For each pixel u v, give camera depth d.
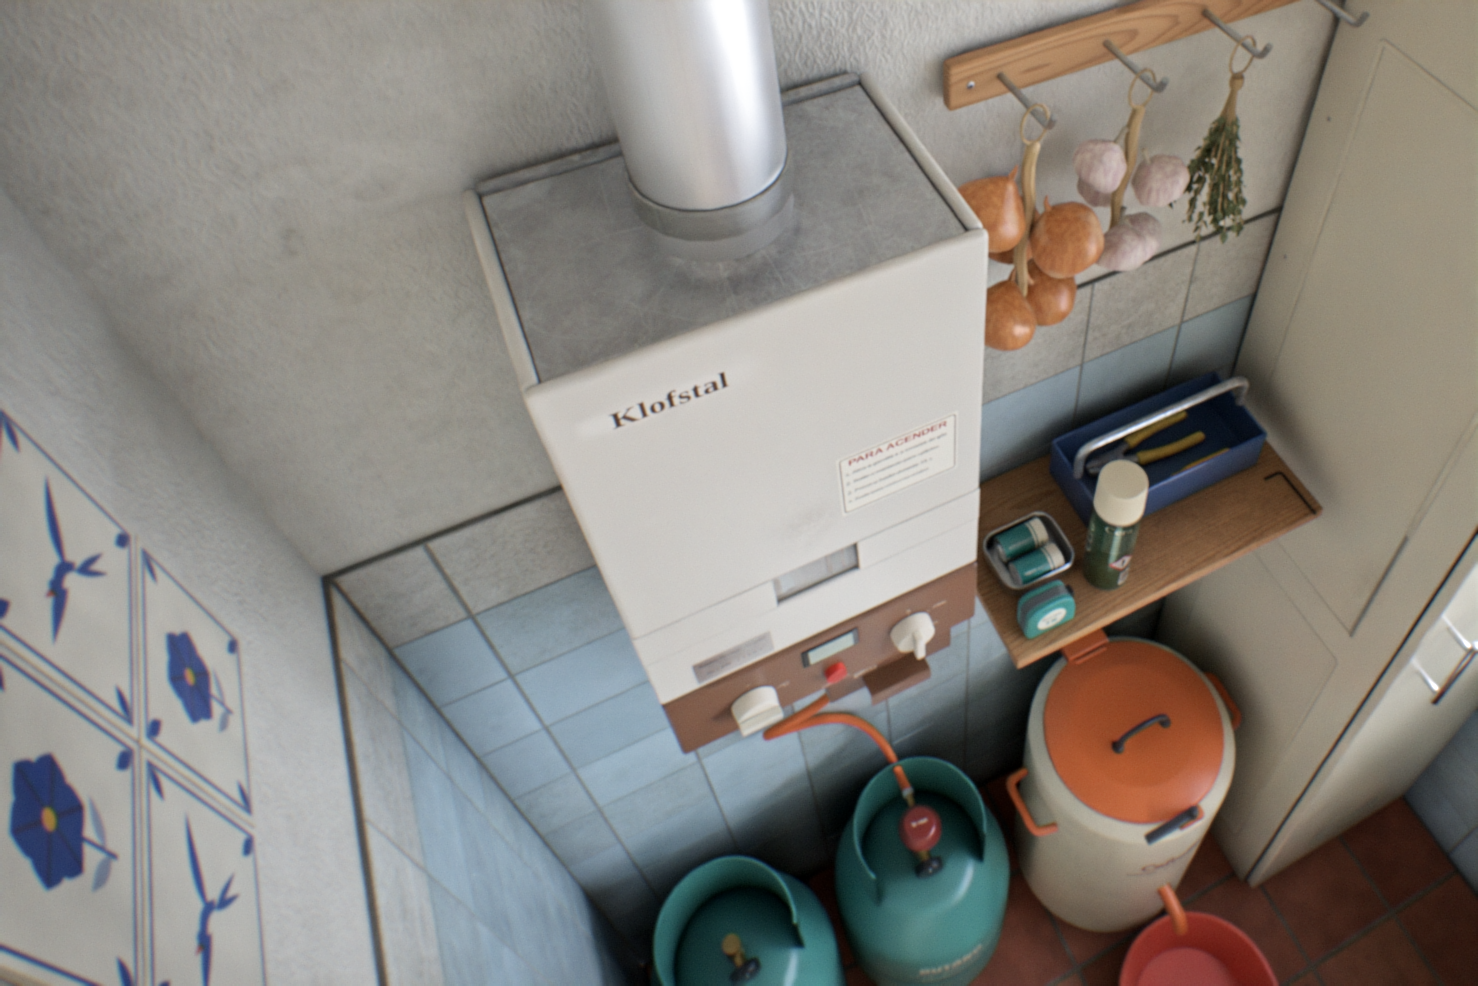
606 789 1.596
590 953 1.661
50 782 0.507
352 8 0.723
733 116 0.710
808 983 1.768
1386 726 1.709
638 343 0.740
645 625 0.940
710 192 0.743
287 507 0.978
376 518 1.037
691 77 0.676
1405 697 1.624
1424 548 1.356
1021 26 1.004
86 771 0.538
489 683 1.285
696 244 0.777
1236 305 1.513
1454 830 2.235
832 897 2.226
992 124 1.071
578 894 1.735
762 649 1.062
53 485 0.604
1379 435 1.362
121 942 0.516
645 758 1.588
